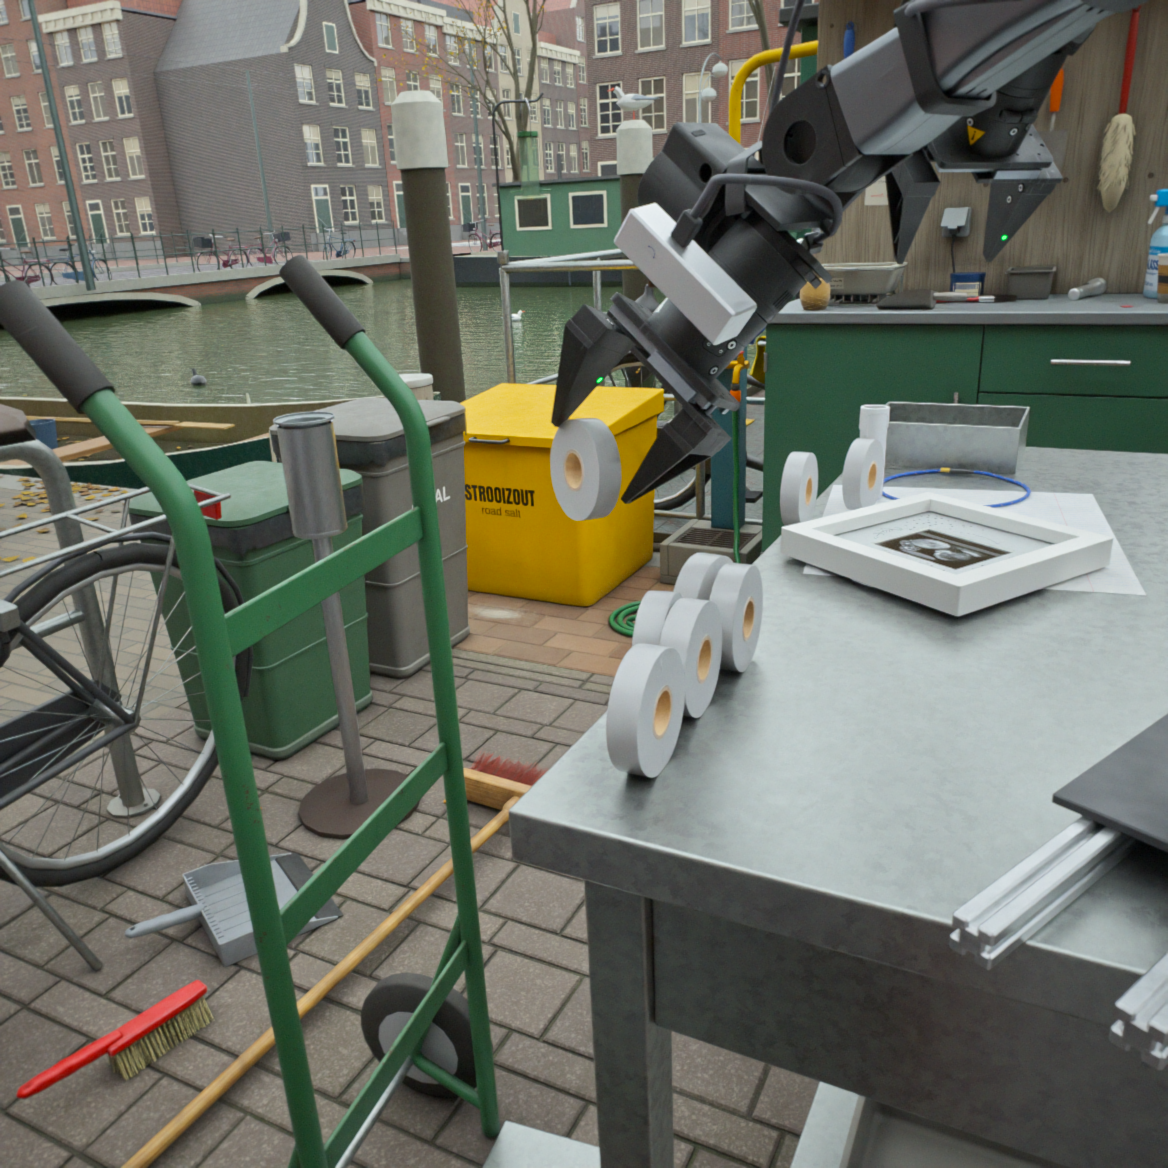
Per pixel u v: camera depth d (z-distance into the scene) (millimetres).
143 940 1771
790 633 772
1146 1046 374
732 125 5139
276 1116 1406
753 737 624
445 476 2732
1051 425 2473
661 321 664
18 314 692
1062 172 2662
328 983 1598
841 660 722
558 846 552
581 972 1646
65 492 1929
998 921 425
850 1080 564
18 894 1914
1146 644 723
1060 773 568
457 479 2788
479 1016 1275
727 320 561
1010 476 1167
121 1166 1342
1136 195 2605
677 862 517
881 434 1078
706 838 526
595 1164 1304
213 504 1914
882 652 731
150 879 1936
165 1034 1540
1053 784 558
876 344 2599
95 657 2043
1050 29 480
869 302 2742
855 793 559
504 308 3673
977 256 2822
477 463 3138
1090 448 2450
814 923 491
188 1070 1490
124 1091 1460
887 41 527
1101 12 481
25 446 1845
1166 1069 474
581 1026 1533
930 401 2585
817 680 694
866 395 2654
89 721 1881
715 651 667
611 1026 625
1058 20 474
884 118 539
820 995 554
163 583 1803
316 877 912
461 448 2780
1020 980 449
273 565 2192
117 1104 1439
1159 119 2529
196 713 2425
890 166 600
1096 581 842
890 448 1231
